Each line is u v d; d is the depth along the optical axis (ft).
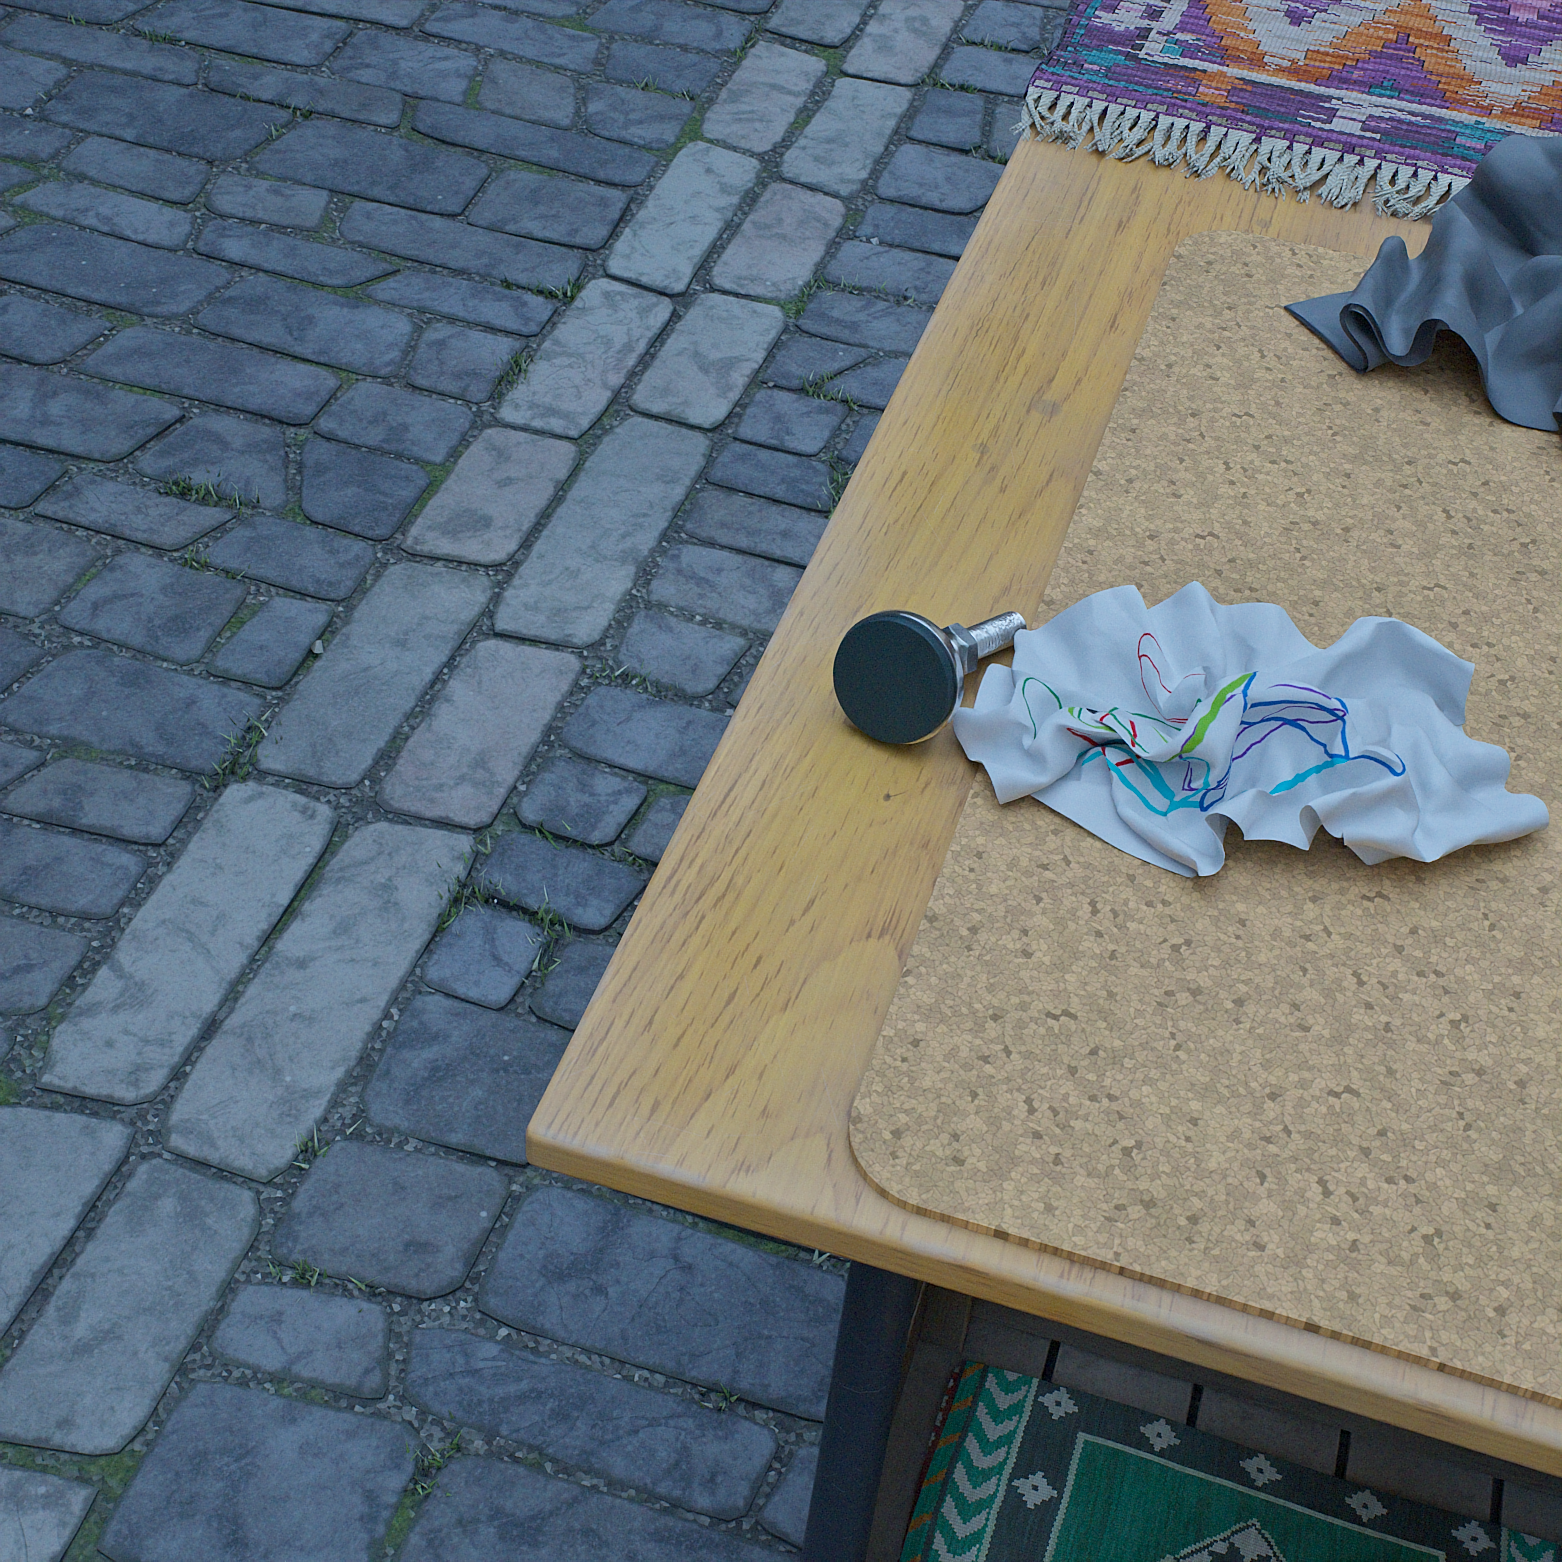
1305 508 3.248
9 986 5.682
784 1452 4.945
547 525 7.093
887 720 2.837
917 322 8.020
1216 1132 2.458
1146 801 2.776
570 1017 5.721
